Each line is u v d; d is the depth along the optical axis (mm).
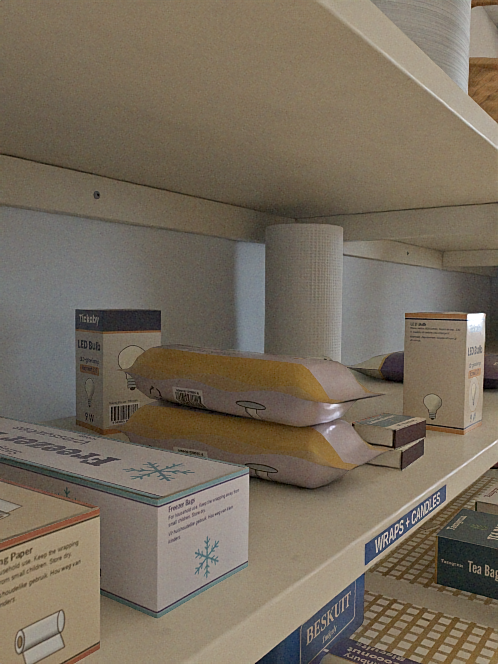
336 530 342
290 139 507
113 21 295
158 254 770
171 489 255
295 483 413
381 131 481
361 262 1249
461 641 781
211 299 859
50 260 640
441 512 1261
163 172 644
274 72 359
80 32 308
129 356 588
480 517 1018
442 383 603
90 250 682
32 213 620
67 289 659
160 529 244
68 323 661
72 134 499
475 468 514
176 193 760
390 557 1036
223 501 277
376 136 495
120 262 719
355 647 661
